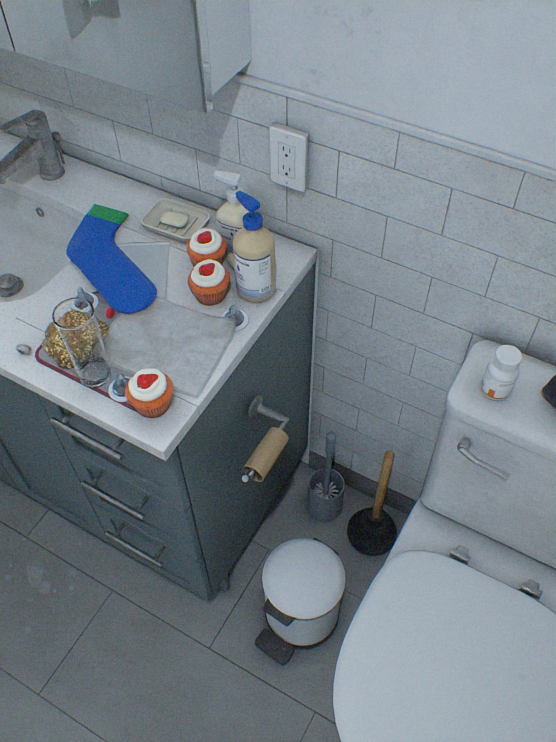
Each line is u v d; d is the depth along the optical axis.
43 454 1.574
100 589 1.862
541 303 1.199
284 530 1.955
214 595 1.848
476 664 1.296
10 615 1.822
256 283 1.256
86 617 1.818
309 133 1.192
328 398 1.754
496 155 1.040
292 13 1.054
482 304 1.270
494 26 0.917
